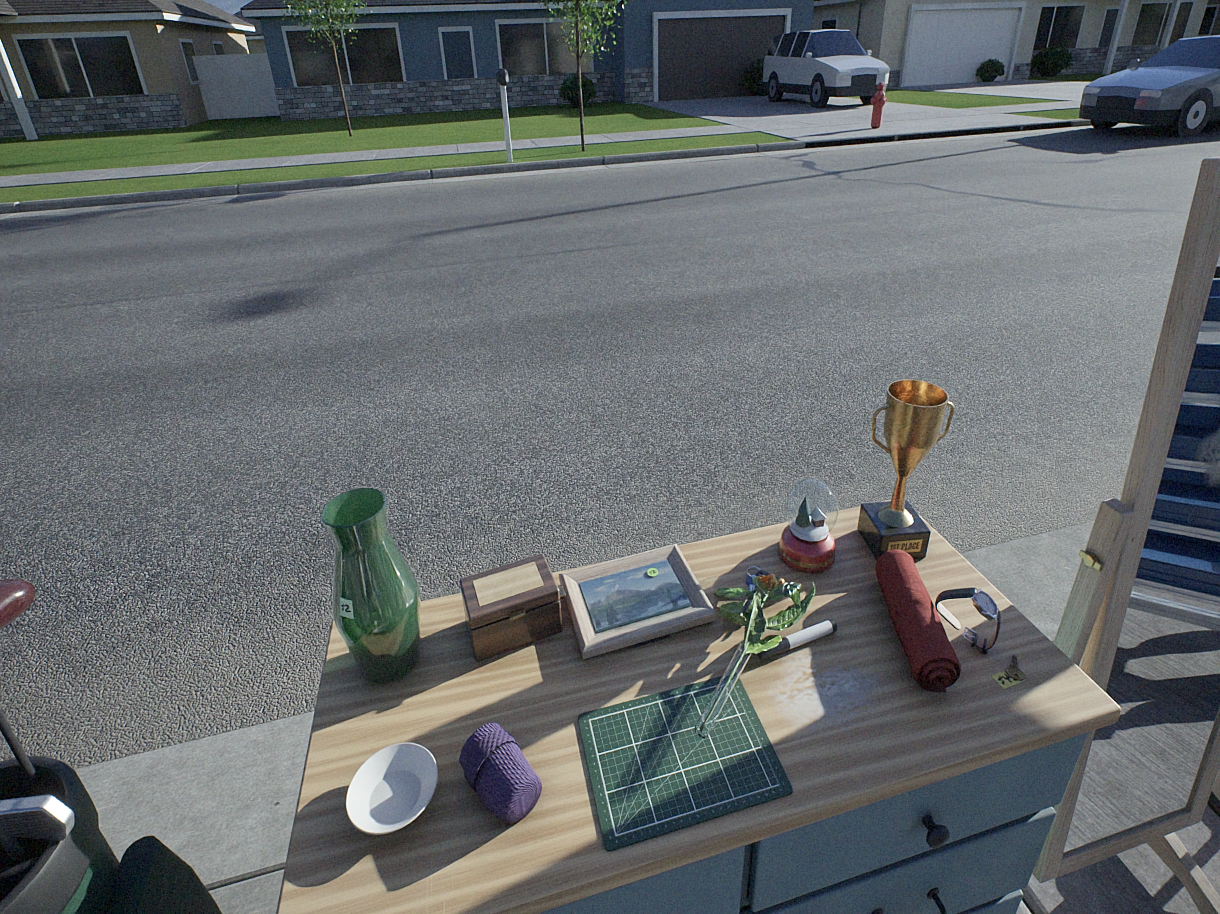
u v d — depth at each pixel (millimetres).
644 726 851
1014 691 879
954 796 843
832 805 761
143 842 900
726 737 834
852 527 1187
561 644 977
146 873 865
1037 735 824
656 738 836
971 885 963
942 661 860
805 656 942
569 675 928
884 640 962
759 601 963
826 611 1015
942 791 829
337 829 754
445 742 844
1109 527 1022
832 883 851
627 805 763
